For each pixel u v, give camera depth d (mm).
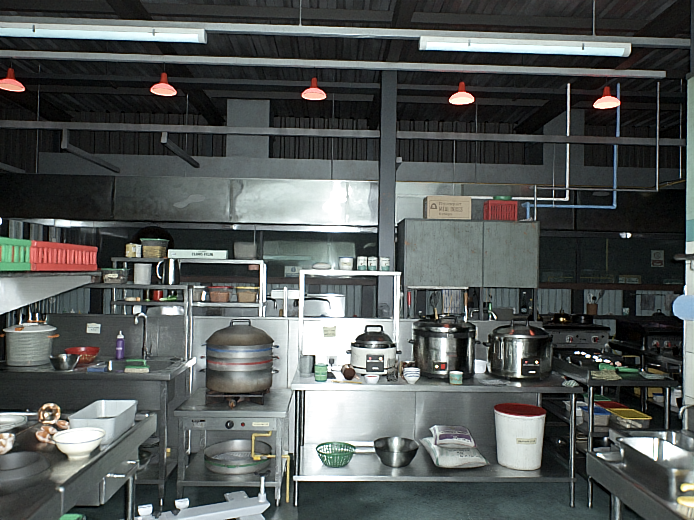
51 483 1716
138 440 2216
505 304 7458
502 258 4459
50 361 3671
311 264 9734
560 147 6766
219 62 4660
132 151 7303
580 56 5179
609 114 7050
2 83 4538
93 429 2059
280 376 4341
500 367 3917
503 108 6852
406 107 6847
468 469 3819
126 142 7302
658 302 7529
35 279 2354
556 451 4244
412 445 3994
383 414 4363
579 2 4130
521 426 3807
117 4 3765
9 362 3937
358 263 4182
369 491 3914
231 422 3590
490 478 3685
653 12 4329
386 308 4859
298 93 6332
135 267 9629
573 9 4241
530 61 5342
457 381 3694
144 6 4258
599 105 4822
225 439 4318
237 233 9699
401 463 3799
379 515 3532
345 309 7383
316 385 3633
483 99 6404
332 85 5096
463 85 4729
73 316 4295
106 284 4100
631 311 7423
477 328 4333
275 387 4338
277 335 4345
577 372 3850
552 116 6233
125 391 3623
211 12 4275
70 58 4627
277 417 3621
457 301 4907
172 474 4165
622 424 3877
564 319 6632
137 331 4309
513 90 5153
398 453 3758
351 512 3568
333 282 7282
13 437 1974
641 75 4781
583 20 4373
